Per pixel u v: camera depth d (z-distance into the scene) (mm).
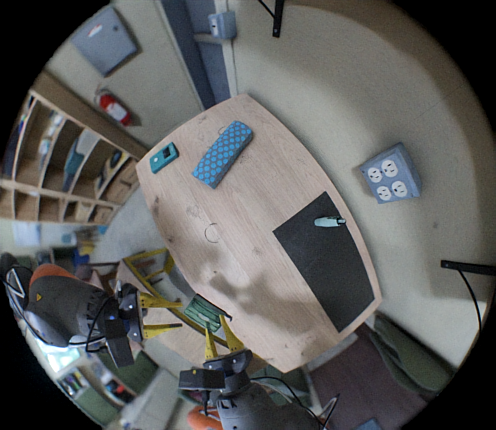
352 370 464
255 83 306
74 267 822
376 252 300
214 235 332
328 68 114
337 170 308
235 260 327
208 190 341
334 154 281
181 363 1042
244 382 100
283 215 334
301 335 305
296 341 303
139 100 601
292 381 590
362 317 302
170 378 862
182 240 332
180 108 1014
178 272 918
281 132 352
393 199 147
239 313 315
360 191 268
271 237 330
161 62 404
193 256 328
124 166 909
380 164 142
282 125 355
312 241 326
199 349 420
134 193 1234
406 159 97
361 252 323
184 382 67
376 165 152
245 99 366
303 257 324
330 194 337
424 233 113
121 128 687
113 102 373
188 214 337
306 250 325
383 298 314
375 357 411
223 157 293
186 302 1138
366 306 304
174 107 952
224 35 128
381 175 152
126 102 514
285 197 337
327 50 79
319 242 326
